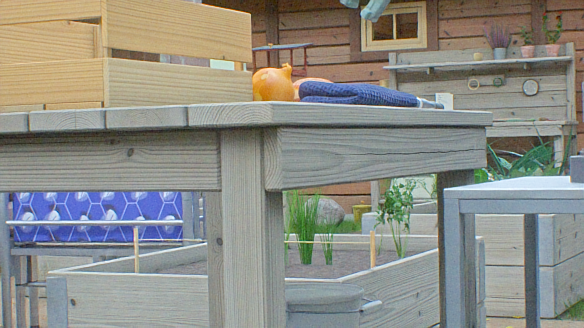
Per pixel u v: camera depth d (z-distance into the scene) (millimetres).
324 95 1808
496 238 4708
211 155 1464
